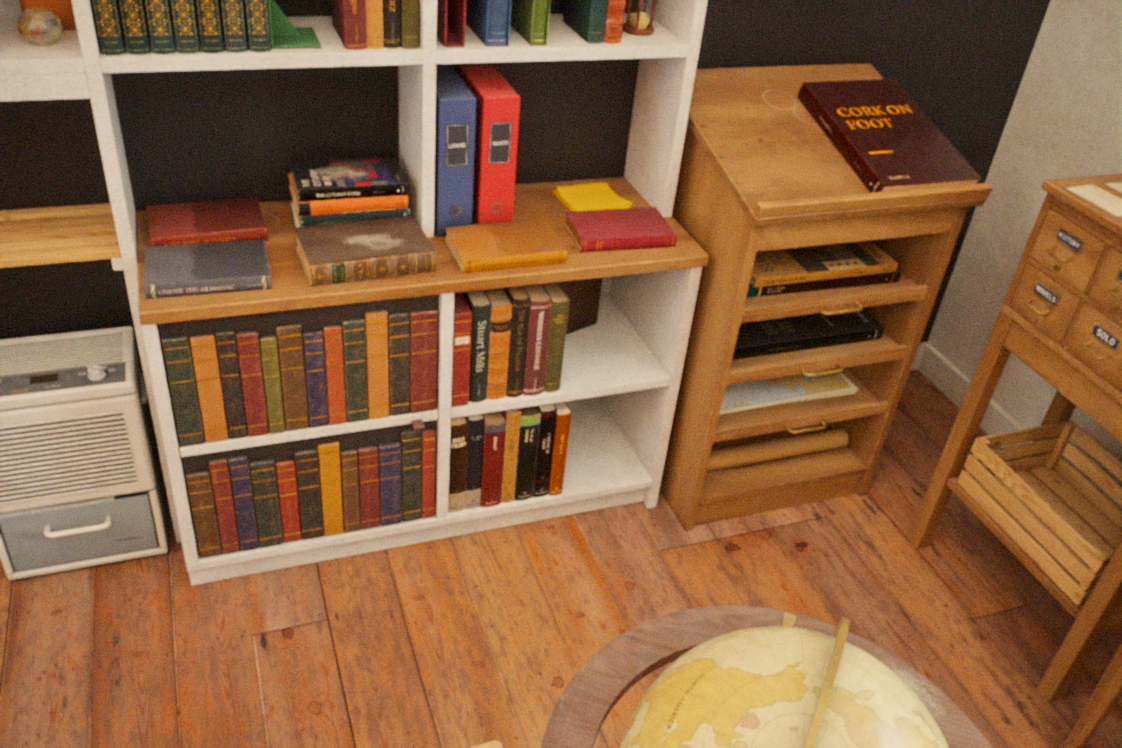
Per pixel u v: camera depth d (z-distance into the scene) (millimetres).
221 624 2148
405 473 2221
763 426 2391
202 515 2093
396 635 2166
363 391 2050
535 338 2134
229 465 2043
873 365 2547
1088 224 1916
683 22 2049
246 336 1883
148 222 1973
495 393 2191
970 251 2959
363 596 2247
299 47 1803
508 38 1916
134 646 2081
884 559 2495
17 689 1974
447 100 1927
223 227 1984
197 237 1954
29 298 2102
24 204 1989
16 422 1962
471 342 2094
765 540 2513
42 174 1967
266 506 2138
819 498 2647
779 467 2597
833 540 2535
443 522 2343
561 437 2327
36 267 2070
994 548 2565
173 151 2029
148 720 1944
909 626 2321
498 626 2212
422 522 2320
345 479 2169
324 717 1985
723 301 2168
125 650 2071
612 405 2704
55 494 2087
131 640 2093
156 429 2129
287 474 2110
